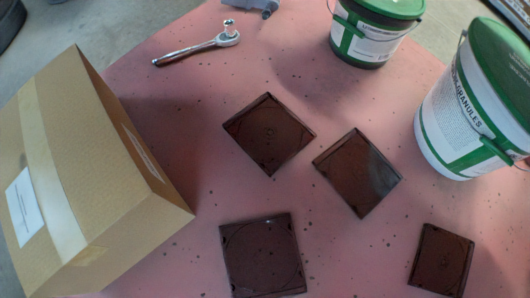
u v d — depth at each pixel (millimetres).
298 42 595
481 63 263
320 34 609
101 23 935
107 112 298
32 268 207
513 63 268
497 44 282
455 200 442
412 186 454
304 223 428
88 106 296
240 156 475
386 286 382
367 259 402
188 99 524
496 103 262
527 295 330
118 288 371
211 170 463
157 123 501
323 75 554
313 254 407
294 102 523
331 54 581
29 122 287
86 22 949
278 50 582
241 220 428
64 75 321
